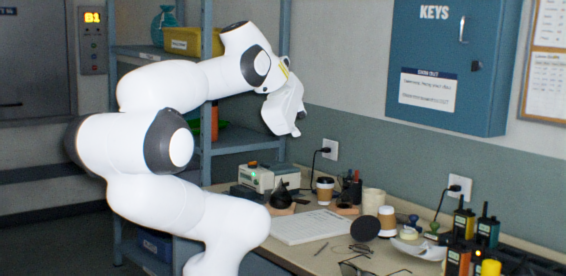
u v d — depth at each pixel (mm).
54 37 3943
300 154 2824
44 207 4183
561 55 1838
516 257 1894
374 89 2431
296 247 2009
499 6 1866
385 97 2393
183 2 3410
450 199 2222
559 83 1853
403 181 2378
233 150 2737
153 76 1112
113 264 3553
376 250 2005
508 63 1939
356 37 2469
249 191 2429
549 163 1924
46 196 4174
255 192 2442
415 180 2332
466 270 1758
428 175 2283
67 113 4094
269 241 2051
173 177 1186
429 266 1899
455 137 2172
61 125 4124
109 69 3273
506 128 2008
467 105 1992
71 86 4057
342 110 2581
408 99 2170
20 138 3997
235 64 1381
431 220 2278
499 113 1970
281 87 1580
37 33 3881
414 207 2331
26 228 4062
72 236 3950
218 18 3186
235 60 1384
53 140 4117
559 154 1896
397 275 1831
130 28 3948
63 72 4021
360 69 2474
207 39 2545
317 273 1827
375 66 2412
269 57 1446
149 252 3394
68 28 3966
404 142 2349
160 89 1107
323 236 2083
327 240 2074
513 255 1901
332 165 2670
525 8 1920
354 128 2541
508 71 1948
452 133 2180
